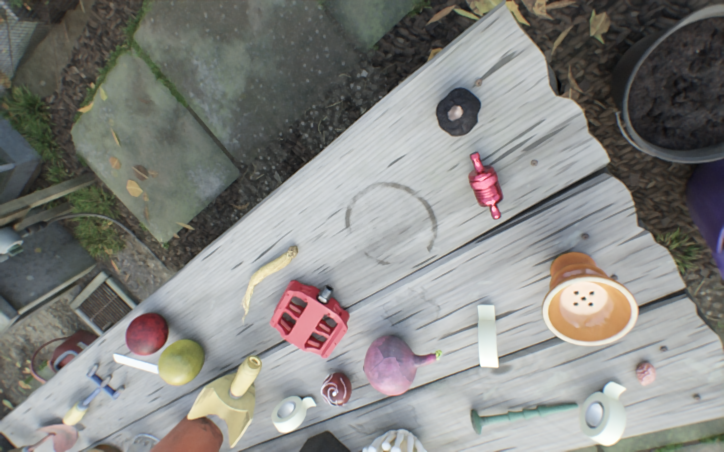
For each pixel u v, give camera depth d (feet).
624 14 3.209
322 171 1.576
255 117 4.541
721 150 2.751
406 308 1.746
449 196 1.465
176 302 2.170
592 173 1.357
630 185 3.724
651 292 1.406
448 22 3.590
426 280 1.652
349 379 2.031
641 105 2.863
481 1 3.437
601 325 1.281
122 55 4.702
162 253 5.943
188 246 5.725
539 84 1.233
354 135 1.476
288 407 2.187
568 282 1.203
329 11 3.842
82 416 3.056
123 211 5.805
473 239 1.556
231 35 4.213
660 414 1.599
